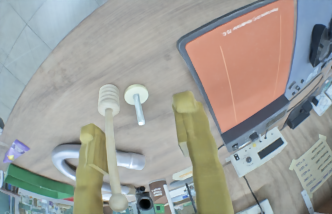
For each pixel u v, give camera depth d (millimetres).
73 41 96
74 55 105
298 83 246
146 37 114
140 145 232
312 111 444
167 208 343
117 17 95
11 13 388
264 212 321
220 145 337
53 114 139
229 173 517
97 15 89
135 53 122
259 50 141
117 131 191
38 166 210
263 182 429
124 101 158
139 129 201
